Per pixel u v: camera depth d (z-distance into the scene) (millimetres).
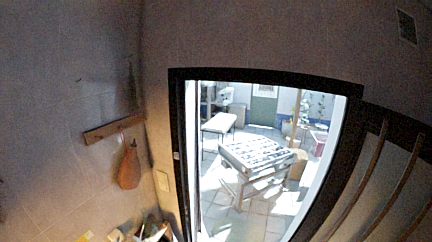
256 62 574
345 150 456
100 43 539
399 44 244
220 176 2926
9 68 206
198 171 1368
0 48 151
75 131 503
